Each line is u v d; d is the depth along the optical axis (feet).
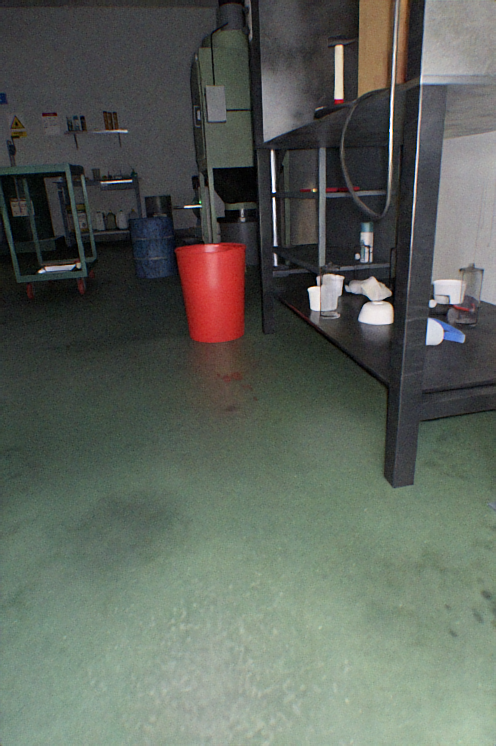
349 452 3.935
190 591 2.643
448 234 6.420
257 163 6.336
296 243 13.302
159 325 7.972
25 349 7.075
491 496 3.294
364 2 5.911
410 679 2.103
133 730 1.953
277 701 2.043
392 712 1.972
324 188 7.106
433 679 2.096
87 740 1.922
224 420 4.590
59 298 10.543
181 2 20.059
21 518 3.317
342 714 1.976
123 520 3.250
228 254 6.463
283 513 3.242
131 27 20.520
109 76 20.996
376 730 1.908
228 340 6.958
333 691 2.072
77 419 4.762
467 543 2.881
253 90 6.058
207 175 13.204
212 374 5.744
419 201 2.728
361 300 5.984
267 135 6.346
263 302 7.018
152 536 3.085
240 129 11.936
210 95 11.284
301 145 6.094
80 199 22.492
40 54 20.176
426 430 4.213
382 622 2.392
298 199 12.648
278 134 6.370
